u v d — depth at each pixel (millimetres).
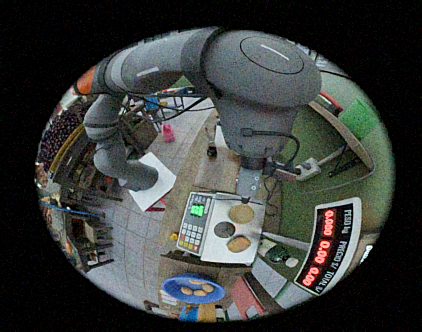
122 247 806
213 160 589
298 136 415
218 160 590
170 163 1544
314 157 305
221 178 538
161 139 1802
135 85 61
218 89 57
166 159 1577
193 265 363
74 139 286
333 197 183
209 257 264
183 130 1939
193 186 514
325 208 111
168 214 438
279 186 534
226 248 285
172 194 487
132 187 542
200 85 51
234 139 115
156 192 609
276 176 151
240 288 186
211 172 552
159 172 678
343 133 66
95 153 232
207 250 279
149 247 913
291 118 76
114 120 185
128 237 927
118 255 691
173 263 357
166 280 212
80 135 340
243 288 173
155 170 653
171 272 316
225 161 589
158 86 84
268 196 496
